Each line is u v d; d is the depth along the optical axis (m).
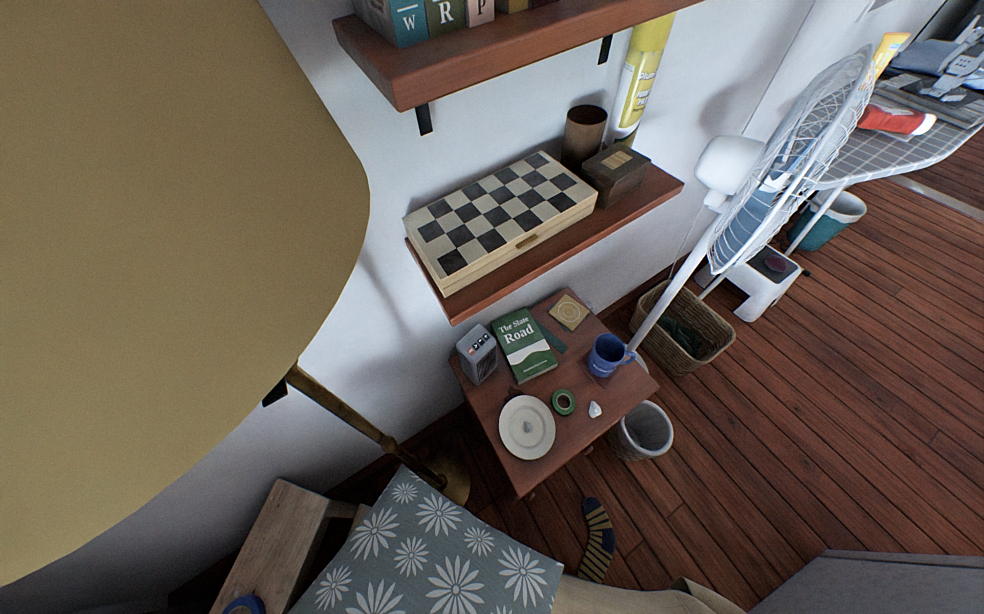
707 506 1.122
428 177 0.487
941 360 1.321
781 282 1.368
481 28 0.231
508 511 1.174
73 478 0.098
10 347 0.078
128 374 0.098
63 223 0.080
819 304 1.531
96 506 0.105
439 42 0.222
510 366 0.842
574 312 0.930
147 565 0.809
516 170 0.521
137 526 0.675
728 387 1.351
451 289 0.428
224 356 0.119
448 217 0.470
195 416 0.117
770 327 1.488
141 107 0.090
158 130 0.094
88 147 0.081
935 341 1.372
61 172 0.078
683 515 1.115
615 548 1.082
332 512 0.862
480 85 0.433
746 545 1.049
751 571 1.010
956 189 1.877
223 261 0.113
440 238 0.446
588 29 0.238
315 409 0.743
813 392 1.304
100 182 0.084
